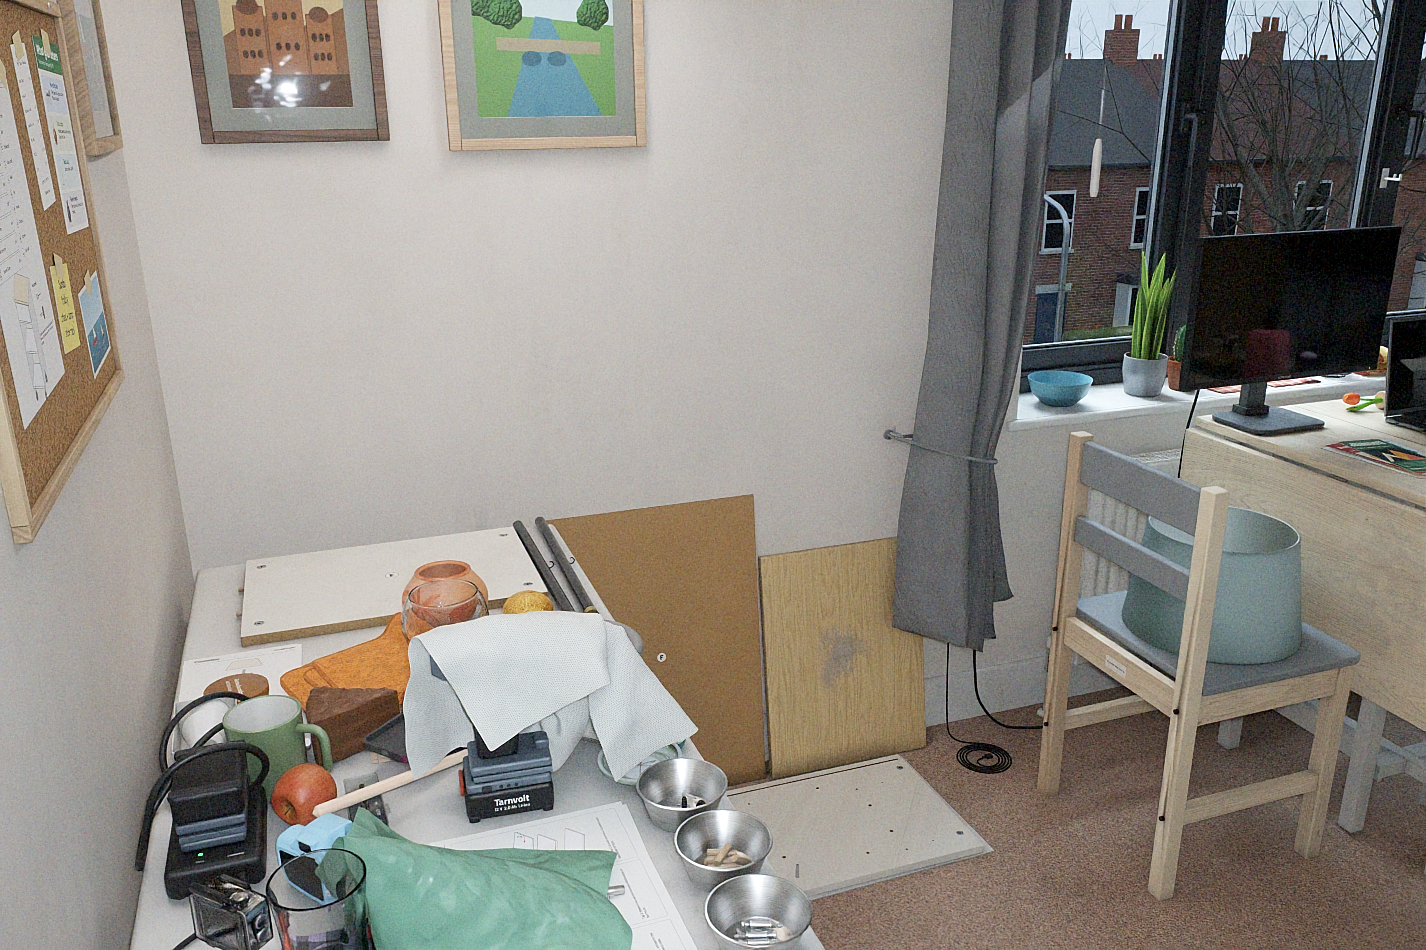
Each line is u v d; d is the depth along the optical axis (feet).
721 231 7.333
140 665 4.771
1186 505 6.499
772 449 7.929
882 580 8.437
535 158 6.803
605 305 7.217
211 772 3.729
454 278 6.850
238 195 6.319
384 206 6.595
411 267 6.746
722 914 3.466
